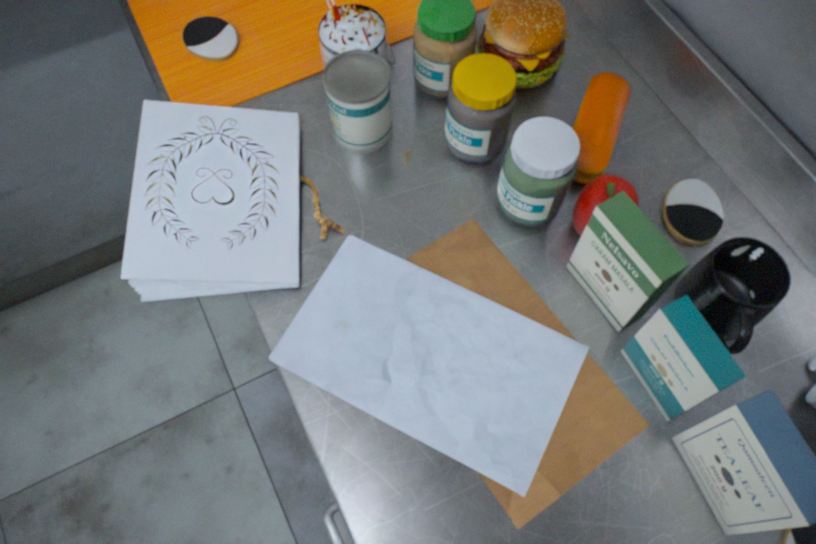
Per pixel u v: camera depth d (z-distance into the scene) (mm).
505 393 683
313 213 785
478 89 718
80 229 1539
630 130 838
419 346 706
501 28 803
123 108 1302
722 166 806
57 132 1272
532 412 674
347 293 735
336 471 650
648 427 668
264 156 783
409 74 882
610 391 683
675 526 625
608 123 783
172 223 719
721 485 595
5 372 1578
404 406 678
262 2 942
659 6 799
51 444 1499
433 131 839
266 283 730
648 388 677
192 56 896
